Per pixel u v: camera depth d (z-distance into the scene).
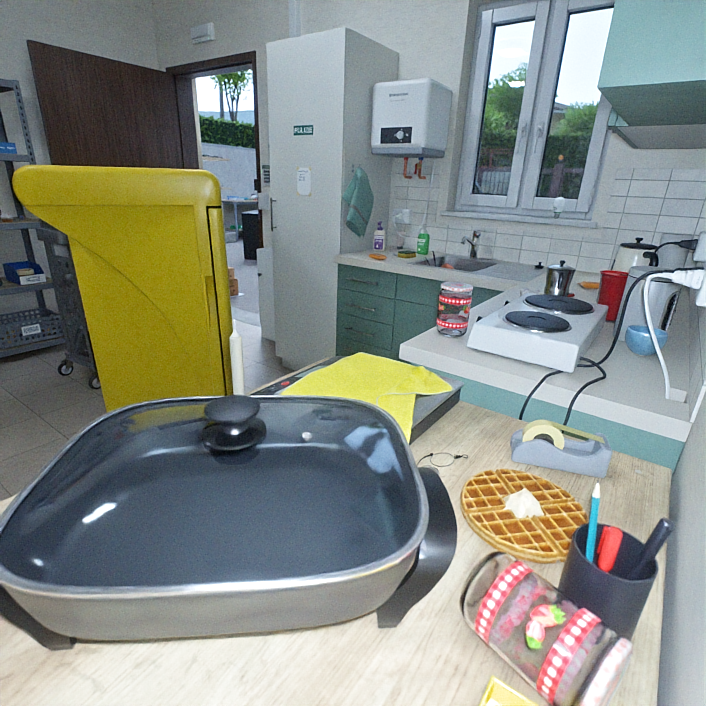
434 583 0.452
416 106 2.247
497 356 1.057
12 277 3.074
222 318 1.870
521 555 0.549
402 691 0.403
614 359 1.070
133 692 0.394
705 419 0.684
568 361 0.948
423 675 0.417
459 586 0.512
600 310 1.216
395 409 0.796
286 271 2.821
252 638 0.444
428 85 2.190
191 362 1.917
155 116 3.664
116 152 3.495
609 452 0.697
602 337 1.230
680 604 0.497
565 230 2.260
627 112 0.948
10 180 3.149
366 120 2.425
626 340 1.105
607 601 0.426
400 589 0.447
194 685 0.401
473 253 2.466
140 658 0.422
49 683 0.398
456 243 2.620
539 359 0.984
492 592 0.420
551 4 2.127
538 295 1.316
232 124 9.987
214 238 1.744
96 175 1.557
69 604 0.328
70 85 3.144
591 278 2.081
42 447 2.140
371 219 2.698
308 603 0.356
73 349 2.852
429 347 1.097
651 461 0.841
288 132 2.504
